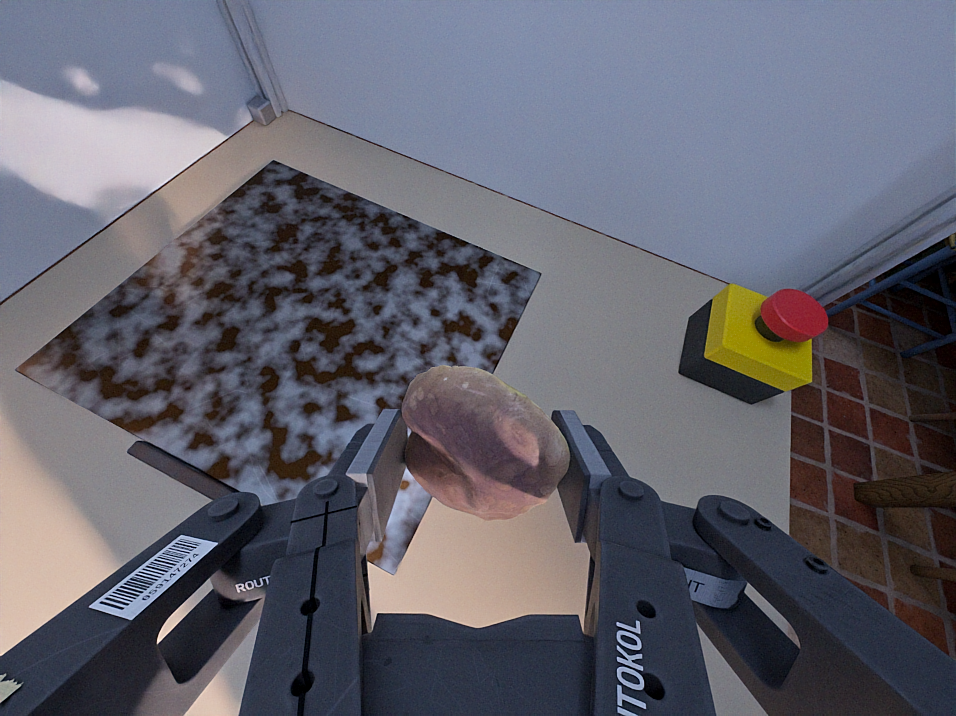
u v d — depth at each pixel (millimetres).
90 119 266
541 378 282
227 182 340
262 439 237
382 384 262
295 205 332
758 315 263
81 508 212
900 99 204
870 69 200
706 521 66
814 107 222
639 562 51
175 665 59
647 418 276
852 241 274
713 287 345
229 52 335
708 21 210
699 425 278
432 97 318
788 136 238
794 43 203
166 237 305
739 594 67
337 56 323
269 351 265
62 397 238
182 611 195
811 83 214
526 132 309
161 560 57
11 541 201
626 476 78
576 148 303
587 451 89
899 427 1316
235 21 316
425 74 304
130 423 232
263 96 376
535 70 268
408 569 215
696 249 333
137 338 259
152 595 51
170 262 290
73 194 275
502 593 214
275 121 387
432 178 373
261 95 374
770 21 200
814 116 225
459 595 212
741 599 71
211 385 249
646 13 218
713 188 284
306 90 367
